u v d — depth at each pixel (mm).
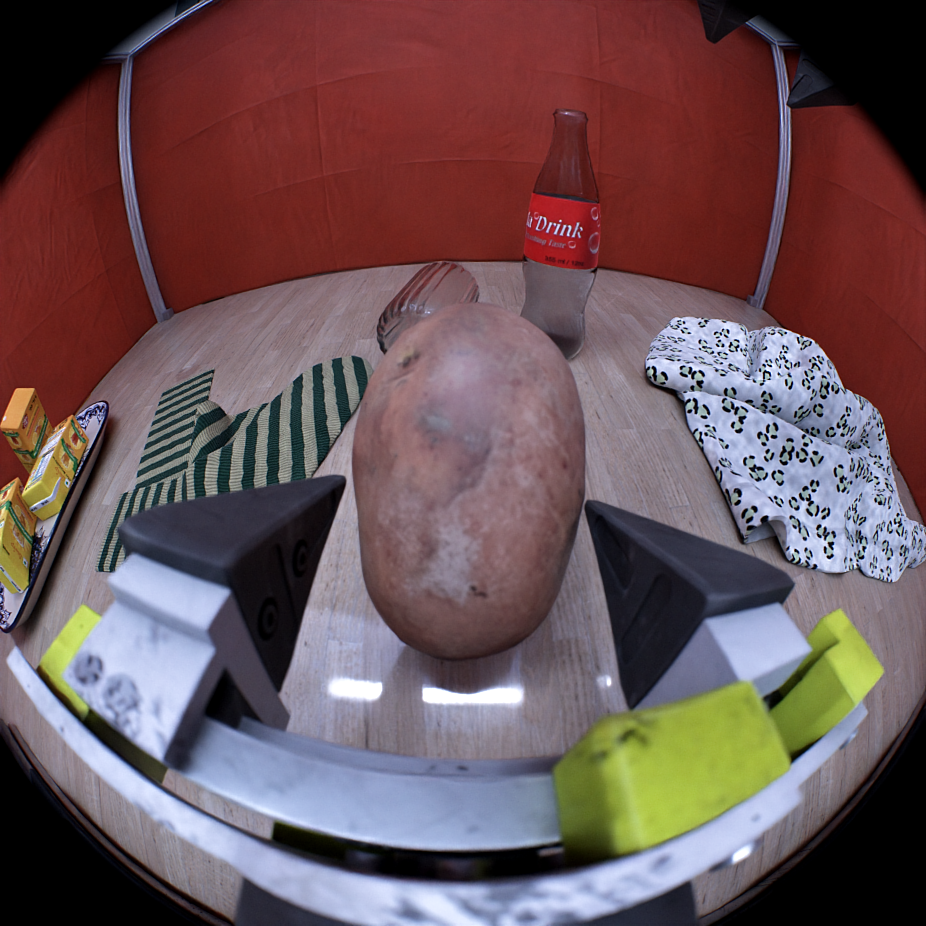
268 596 50
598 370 278
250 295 471
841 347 286
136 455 226
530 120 318
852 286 219
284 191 380
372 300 391
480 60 239
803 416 184
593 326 336
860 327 229
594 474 203
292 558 61
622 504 188
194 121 229
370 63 233
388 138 337
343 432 233
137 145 207
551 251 215
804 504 161
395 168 375
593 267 225
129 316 398
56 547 139
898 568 96
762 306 465
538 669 131
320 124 306
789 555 142
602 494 193
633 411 242
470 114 313
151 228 352
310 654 135
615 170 363
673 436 224
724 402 208
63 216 145
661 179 357
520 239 467
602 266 490
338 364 286
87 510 181
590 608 148
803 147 164
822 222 226
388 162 367
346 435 231
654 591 59
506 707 120
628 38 161
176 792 65
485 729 113
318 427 229
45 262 152
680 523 176
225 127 260
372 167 371
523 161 371
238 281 477
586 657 132
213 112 229
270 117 274
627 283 448
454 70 255
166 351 370
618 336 323
